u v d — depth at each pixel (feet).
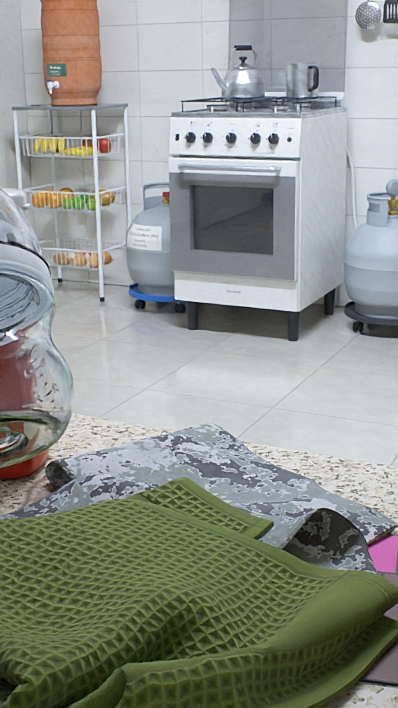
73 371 10.934
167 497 1.809
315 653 1.349
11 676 1.203
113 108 14.331
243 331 12.424
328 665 1.384
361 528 1.793
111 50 14.080
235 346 11.775
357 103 12.687
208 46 13.393
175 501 1.802
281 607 1.532
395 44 12.256
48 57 13.434
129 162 14.465
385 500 1.943
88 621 1.374
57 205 14.190
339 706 1.321
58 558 1.544
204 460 2.088
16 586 1.481
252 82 12.173
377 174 12.832
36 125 15.020
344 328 12.474
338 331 12.341
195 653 1.377
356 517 1.829
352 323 12.703
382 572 1.659
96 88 13.665
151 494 1.814
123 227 14.826
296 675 1.318
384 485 2.012
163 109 13.970
